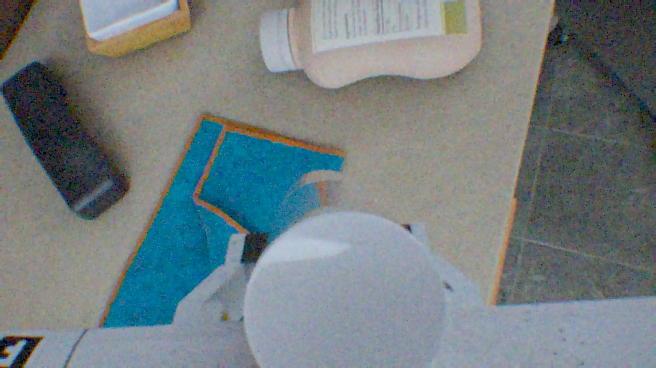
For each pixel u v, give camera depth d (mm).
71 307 436
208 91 492
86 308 433
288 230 96
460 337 132
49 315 436
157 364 133
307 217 98
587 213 1275
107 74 519
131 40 495
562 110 1381
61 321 433
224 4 527
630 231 1243
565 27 1374
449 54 412
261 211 434
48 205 476
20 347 141
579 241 1254
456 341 131
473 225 405
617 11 1165
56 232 464
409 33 414
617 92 1374
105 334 143
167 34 511
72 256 453
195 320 154
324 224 96
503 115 434
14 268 458
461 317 138
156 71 511
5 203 484
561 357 125
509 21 465
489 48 459
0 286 454
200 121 477
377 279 97
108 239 453
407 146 438
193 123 482
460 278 159
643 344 126
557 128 1366
